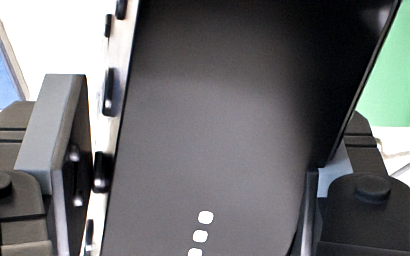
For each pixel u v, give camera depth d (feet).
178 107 0.387
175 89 0.378
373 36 0.356
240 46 0.360
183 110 0.388
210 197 0.434
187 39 0.357
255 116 0.391
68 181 0.426
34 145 0.420
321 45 0.360
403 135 2.090
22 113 0.477
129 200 0.436
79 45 1.732
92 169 0.535
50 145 0.421
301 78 0.374
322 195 0.421
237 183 0.426
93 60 1.776
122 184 0.426
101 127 0.552
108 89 0.468
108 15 0.538
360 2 0.344
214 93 0.380
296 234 0.457
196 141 0.403
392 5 0.346
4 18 1.651
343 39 0.357
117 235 0.457
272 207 0.440
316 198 0.422
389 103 1.819
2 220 0.358
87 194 0.508
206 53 0.363
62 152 0.416
